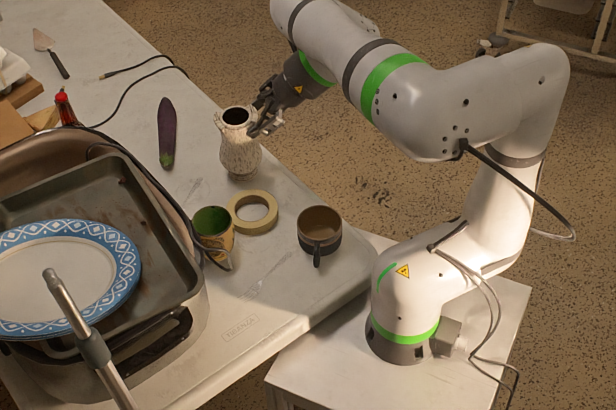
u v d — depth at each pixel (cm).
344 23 132.7
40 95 205.5
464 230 146.9
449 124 110.4
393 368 156.7
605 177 278.0
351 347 160.2
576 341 235.7
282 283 163.5
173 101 201.9
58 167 165.6
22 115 200.7
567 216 267.1
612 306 243.2
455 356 157.9
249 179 182.0
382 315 149.1
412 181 280.4
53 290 113.3
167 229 142.4
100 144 160.2
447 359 157.5
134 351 138.2
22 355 132.0
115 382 128.9
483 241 144.1
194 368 151.3
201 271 135.3
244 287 163.2
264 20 345.9
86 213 150.5
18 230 139.6
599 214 267.2
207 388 148.8
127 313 134.6
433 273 142.2
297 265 166.3
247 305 160.2
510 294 167.0
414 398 152.3
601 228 263.2
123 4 358.0
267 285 163.3
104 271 138.6
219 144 191.0
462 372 155.5
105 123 197.5
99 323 133.5
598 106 301.8
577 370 229.5
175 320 141.0
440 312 152.9
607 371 228.9
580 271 252.2
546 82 116.2
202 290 147.2
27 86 203.7
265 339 154.9
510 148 126.5
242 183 182.3
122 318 134.0
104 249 141.6
